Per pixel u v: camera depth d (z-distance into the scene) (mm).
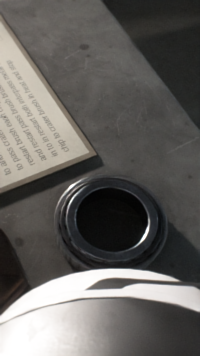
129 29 1543
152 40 1525
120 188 279
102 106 343
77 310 61
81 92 349
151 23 1578
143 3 1639
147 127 336
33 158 304
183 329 57
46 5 405
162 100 355
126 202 293
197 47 1534
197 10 1656
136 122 338
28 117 324
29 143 311
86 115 336
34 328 58
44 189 294
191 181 313
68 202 275
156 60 1469
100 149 319
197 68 1472
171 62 1473
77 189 278
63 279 112
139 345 50
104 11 410
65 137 318
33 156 305
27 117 324
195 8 1662
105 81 359
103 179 284
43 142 313
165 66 1458
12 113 325
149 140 329
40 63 361
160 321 57
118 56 378
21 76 347
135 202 284
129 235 283
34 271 262
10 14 391
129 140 327
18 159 302
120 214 291
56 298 67
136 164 315
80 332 54
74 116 334
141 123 338
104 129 330
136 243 280
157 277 110
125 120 338
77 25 394
